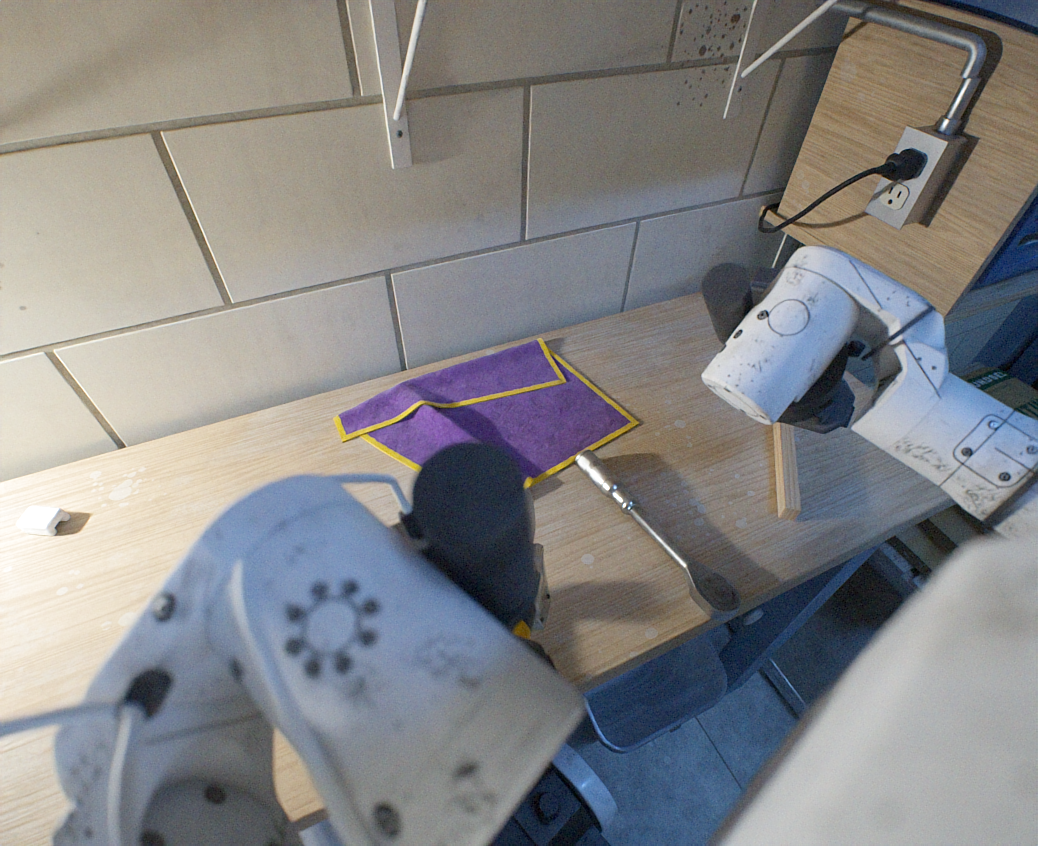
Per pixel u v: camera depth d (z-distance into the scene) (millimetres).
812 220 851
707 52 696
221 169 561
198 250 605
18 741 479
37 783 458
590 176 751
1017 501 334
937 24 598
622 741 1060
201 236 599
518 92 633
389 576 154
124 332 634
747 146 829
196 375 707
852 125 749
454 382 800
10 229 518
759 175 880
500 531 153
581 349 866
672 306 951
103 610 563
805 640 1358
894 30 664
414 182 655
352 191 632
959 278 689
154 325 643
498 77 613
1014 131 590
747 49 713
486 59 595
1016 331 1889
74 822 146
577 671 533
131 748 131
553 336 886
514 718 131
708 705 1087
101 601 569
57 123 481
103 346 632
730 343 401
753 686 1360
